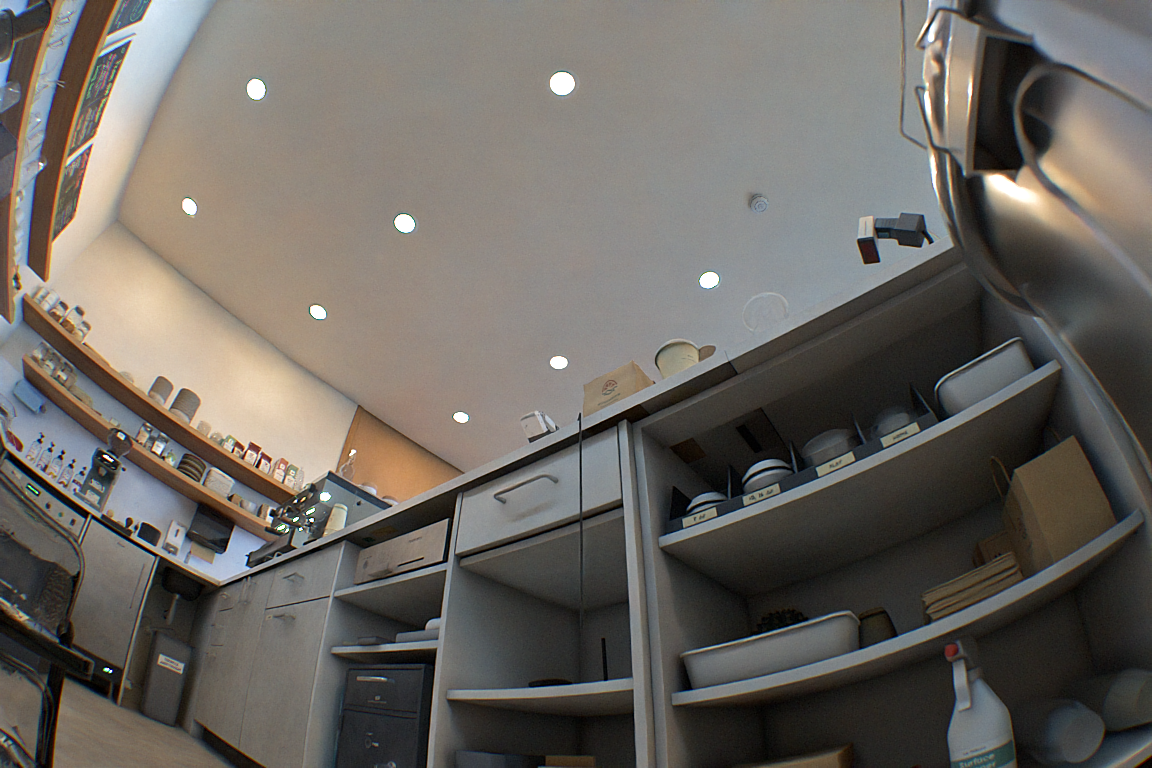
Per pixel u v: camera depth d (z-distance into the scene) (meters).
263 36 1.902
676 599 0.717
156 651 1.568
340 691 1.074
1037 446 0.588
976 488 0.674
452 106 2.382
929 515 0.734
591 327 3.600
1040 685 0.463
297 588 1.396
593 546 0.895
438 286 3.306
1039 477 0.430
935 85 0.244
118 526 1.648
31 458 1.495
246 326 3.495
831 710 0.722
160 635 1.630
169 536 2.253
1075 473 0.391
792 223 2.918
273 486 2.961
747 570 0.846
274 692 1.135
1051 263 0.220
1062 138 0.161
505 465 1.073
